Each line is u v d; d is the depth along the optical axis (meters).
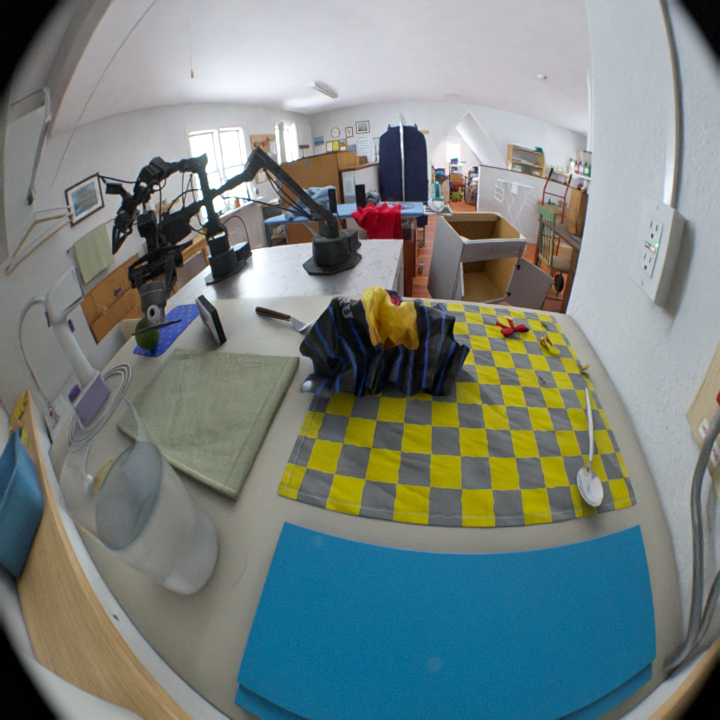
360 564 0.181
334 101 4.159
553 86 1.864
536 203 3.575
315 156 1.635
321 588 0.168
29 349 0.313
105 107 0.748
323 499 0.243
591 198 0.333
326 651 0.131
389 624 0.145
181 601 0.151
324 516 0.231
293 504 0.240
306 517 0.230
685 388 0.131
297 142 4.553
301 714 0.093
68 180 0.722
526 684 0.087
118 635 0.067
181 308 0.635
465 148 7.319
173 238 0.502
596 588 0.116
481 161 6.980
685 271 0.123
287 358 0.399
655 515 0.137
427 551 0.199
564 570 0.141
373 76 2.859
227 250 0.913
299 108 4.183
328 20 1.236
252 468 0.270
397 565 0.179
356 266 0.819
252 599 0.169
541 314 0.456
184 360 0.428
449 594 0.156
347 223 1.859
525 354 0.372
